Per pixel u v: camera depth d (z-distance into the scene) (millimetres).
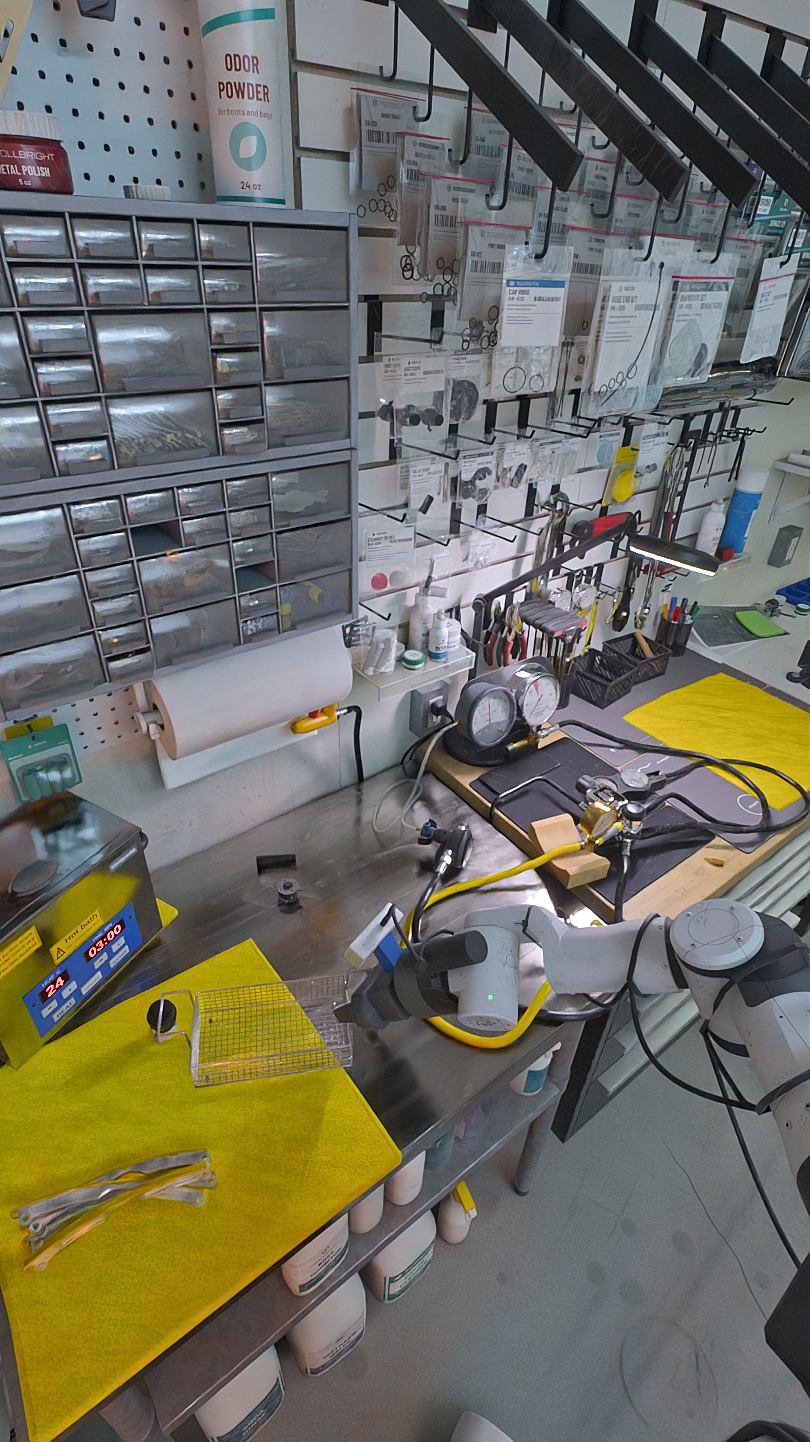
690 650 1920
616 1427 1304
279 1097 908
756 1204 1619
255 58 646
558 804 1372
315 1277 1012
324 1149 859
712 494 1738
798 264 1091
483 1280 1482
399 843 1301
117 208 617
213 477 786
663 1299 1466
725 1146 1721
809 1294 390
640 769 1473
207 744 954
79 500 714
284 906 1169
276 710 986
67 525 724
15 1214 748
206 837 1292
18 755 923
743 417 1656
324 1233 966
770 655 1921
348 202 885
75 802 1014
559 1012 1009
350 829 1327
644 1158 1692
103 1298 732
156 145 740
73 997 963
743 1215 1599
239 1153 851
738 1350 1402
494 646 1536
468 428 1175
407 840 1308
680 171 737
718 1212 1602
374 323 981
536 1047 983
